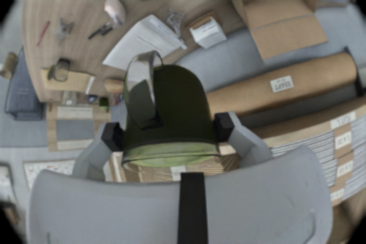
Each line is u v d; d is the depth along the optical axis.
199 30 0.379
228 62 0.472
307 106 0.286
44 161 0.769
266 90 0.257
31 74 0.235
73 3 0.138
